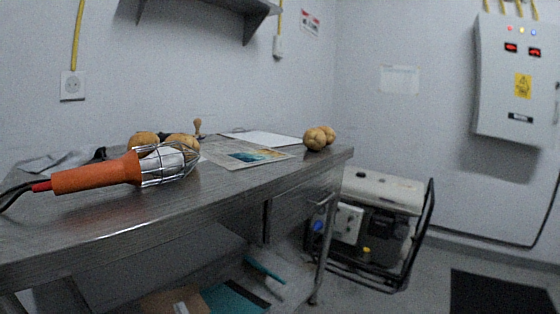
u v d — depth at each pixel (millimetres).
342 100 1720
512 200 918
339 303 946
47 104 382
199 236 928
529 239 797
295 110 1366
